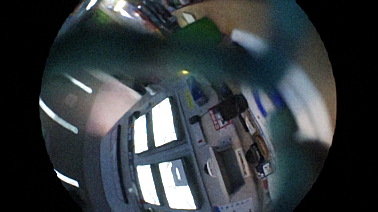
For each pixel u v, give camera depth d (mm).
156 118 800
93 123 2212
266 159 224
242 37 93
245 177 348
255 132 293
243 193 298
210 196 381
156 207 464
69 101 1343
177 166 519
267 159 211
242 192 305
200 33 145
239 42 109
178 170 503
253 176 326
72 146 990
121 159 1030
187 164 515
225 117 264
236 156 437
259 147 262
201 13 139
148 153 778
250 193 275
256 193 253
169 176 509
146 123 852
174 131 645
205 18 135
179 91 890
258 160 259
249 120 301
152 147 782
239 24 77
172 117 708
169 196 431
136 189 554
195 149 584
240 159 416
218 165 348
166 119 732
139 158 814
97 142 2054
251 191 279
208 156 521
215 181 423
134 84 10792
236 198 300
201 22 137
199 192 426
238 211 230
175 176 491
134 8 1607
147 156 769
